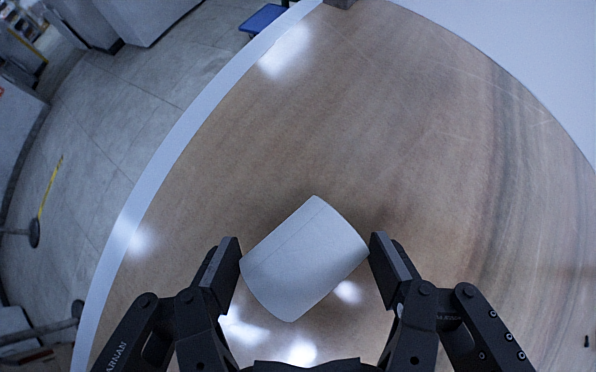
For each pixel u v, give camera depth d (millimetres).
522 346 93
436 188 141
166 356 50
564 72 112
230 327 116
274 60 175
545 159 147
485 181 141
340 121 156
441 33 195
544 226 126
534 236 125
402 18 200
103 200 1009
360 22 193
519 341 96
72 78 1408
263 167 147
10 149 904
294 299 82
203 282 69
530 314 103
